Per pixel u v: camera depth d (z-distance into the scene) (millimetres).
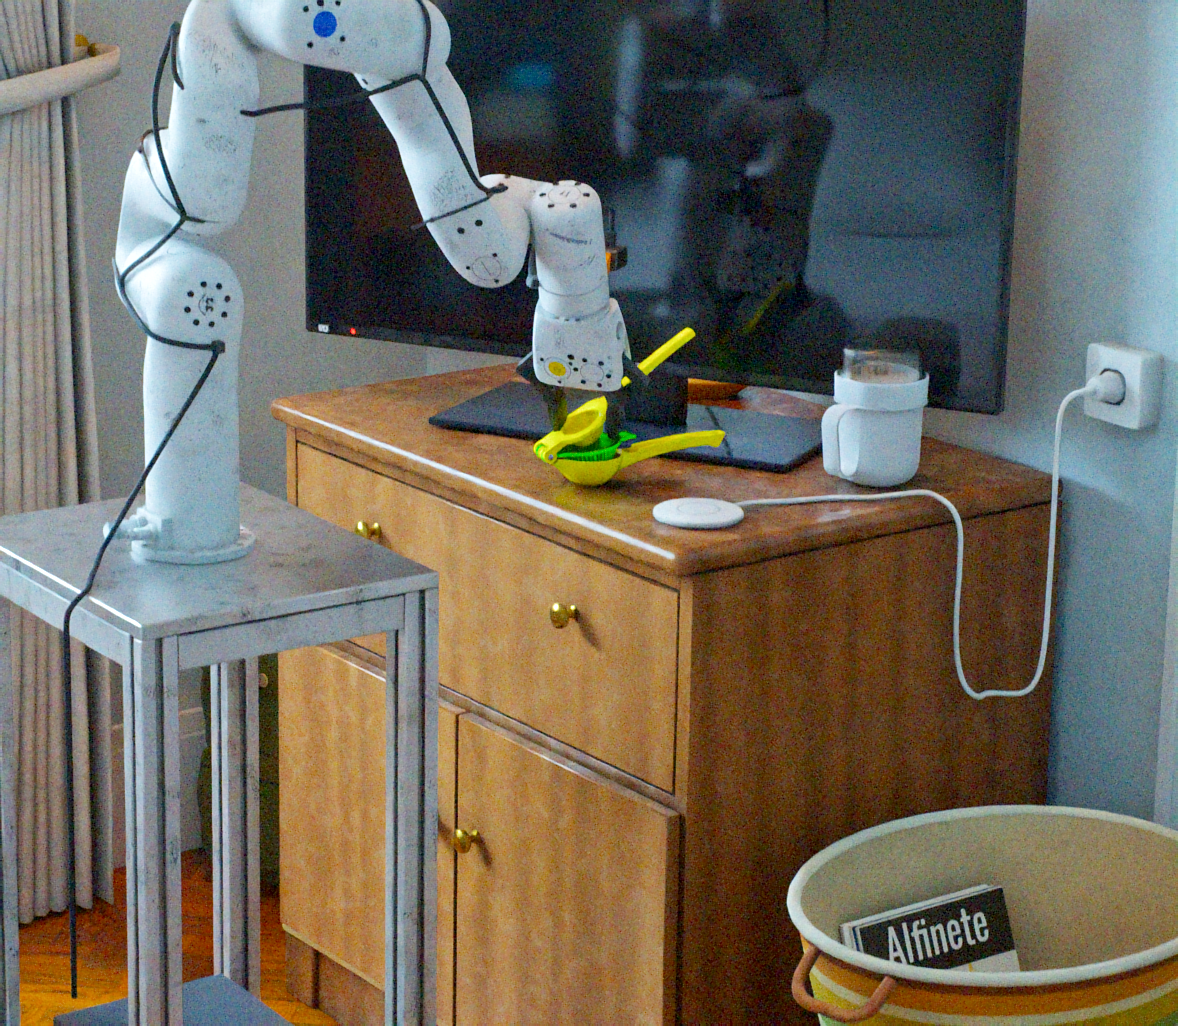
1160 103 3489
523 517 3588
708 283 3717
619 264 3535
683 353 3752
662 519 3427
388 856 3323
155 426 3240
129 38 4315
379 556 3287
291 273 4551
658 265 3739
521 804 3639
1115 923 3542
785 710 3474
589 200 3369
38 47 4108
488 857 3710
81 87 4124
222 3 3197
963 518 3573
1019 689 3691
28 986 4188
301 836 4054
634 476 3619
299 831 4056
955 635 3571
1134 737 3661
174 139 3183
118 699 4536
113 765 4534
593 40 3708
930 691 3603
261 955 4289
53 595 3211
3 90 4061
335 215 3910
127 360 4422
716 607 3380
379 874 3913
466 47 3780
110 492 4453
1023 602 3663
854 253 3631
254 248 4505
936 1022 3162
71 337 4238
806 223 3647
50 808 4365
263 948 4311
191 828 4639
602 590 3485
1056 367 3674
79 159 4146
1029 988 3140
